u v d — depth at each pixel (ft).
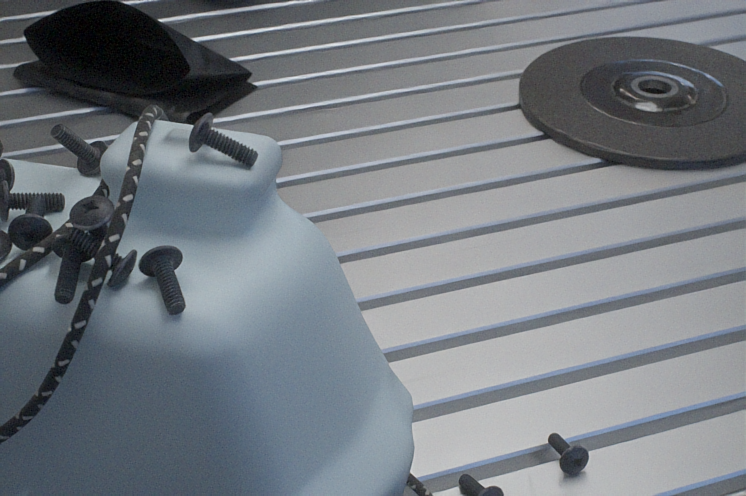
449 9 3.010
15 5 3.020
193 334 1.162
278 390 1.233
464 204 2.238
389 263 2.076
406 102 2.584
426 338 1.903
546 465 1.667
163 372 1.181
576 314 1.985
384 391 1.428
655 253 2.105
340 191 2.276
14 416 1.229
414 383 1.812
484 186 2.315
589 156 2.391
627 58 2.716
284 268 1.244
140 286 1.192
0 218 1.280
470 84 2.688
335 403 1.317
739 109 2.509
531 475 1.651
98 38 2.753
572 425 1.736
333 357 1.308
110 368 1.198
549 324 1.975
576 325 1.932
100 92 2.531
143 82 2.597
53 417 1.264
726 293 2.007
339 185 2.294
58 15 2.578
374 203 2.247
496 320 1.943
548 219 2.229
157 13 2.981
